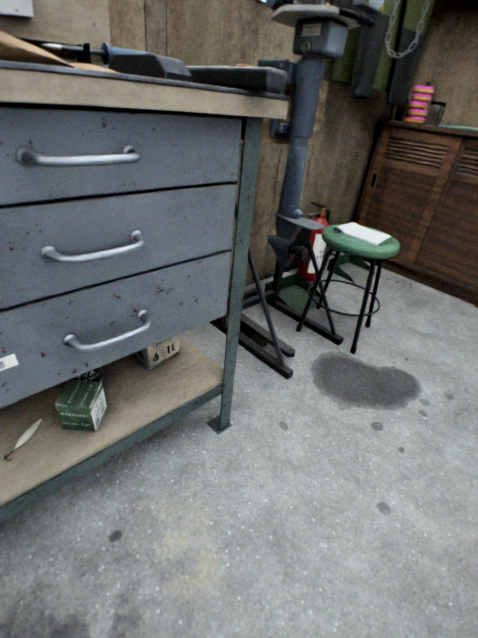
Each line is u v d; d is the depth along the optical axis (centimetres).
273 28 117.9
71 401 66.5
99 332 53.8
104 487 81.2
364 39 128.7
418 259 199.6
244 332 140.9
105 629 58.7
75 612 60.3
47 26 73.6
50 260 42.9
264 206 159.4
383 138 189.7
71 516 74.7
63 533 71.6
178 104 42.2
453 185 174.1
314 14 81.9
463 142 164.3
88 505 77.2
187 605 63.1
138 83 37.8
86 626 58.7
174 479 84.7
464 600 66.9
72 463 64.2
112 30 86.0
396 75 155.0
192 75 54.6
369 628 62.2
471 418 111.4
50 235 41.8
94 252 42.9
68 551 68.7
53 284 45.0
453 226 180.4
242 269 70.9
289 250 120.6
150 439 94.1
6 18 67.9
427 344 147.1
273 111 53.2
